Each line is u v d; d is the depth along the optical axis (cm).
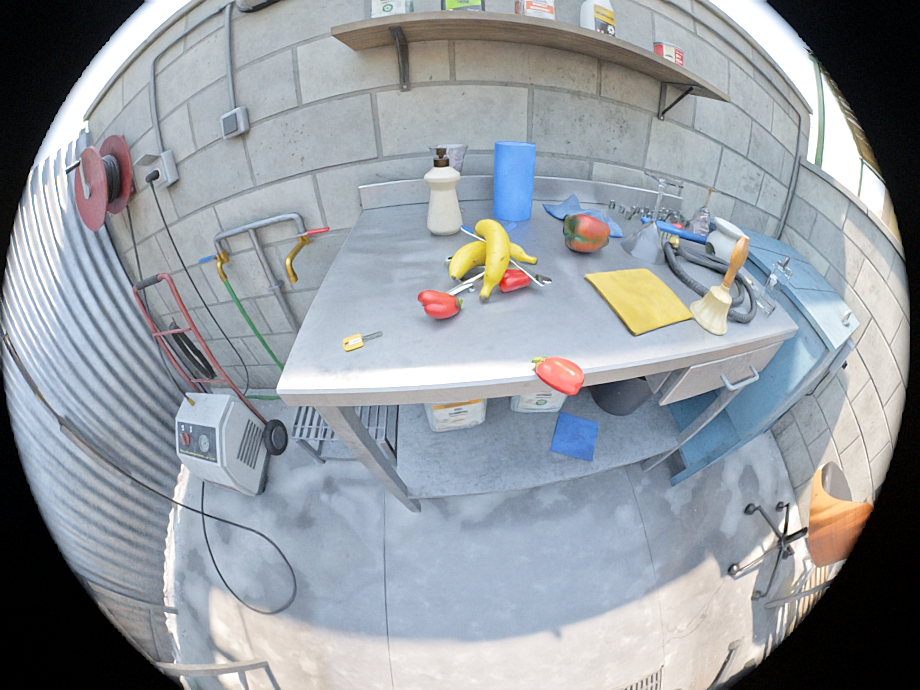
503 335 33.6
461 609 62.1
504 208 57.9
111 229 48.4
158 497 61.4
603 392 84.1
